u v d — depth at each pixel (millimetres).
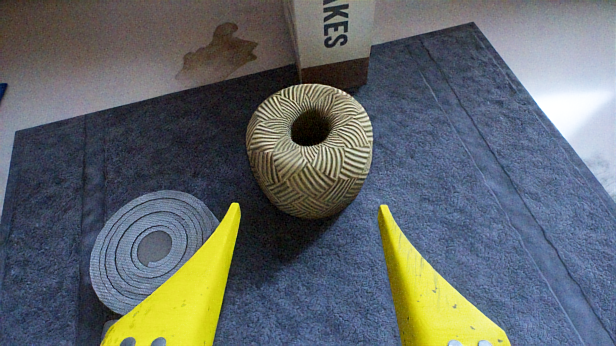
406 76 291
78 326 208
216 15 345
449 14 332
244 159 259
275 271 218
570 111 272
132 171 258
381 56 304
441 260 217
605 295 204
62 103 298
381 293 209
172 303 112
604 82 284
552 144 253
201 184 250
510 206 233
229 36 329
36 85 309
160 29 339
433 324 107
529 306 203
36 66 321
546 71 293
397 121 270
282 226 232
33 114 293
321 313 205
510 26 320
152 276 194
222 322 205
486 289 208
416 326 109
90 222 240
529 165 246
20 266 227
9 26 350
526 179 241
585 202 231
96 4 362
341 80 273
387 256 148
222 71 308
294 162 180
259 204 240
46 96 303
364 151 189
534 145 254
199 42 327
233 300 211
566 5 331
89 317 210
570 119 268
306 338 199
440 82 287
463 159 251
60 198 250
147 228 210
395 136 263
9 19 356
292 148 187
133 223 212
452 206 234
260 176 194
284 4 293
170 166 258
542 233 223
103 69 316
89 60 322
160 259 200
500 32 317
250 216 237
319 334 200
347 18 227
